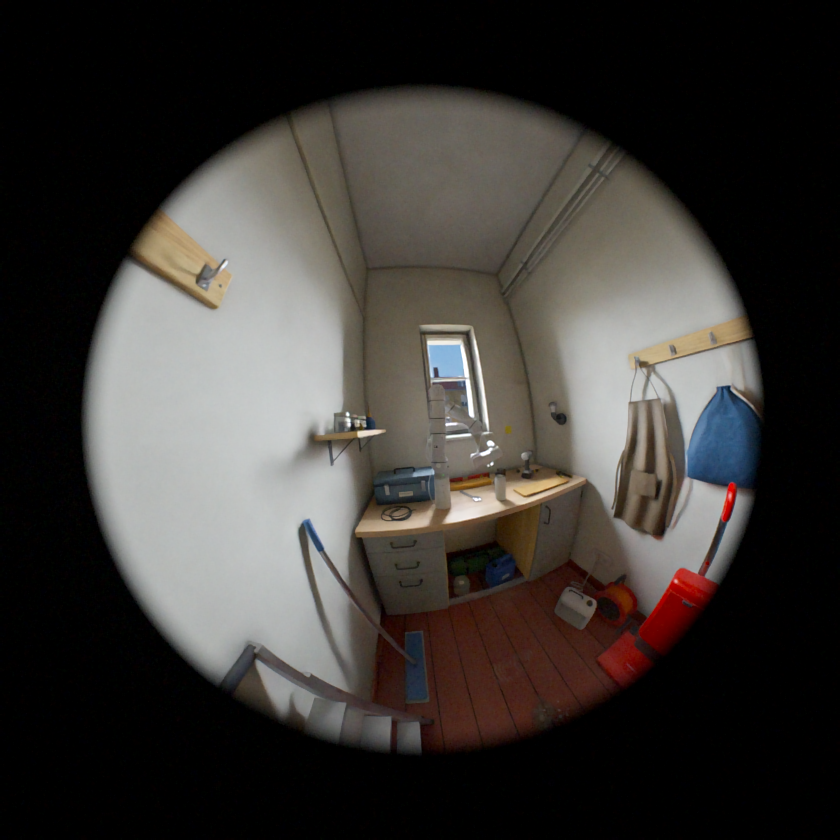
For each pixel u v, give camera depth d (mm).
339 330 738
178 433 94
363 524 696
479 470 1292
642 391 427
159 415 67
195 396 122
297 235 272
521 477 1072
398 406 1249
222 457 167
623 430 550
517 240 924
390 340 1264
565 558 768
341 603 362
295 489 355
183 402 103
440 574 679
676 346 221
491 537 1281
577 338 768
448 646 439
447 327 1362
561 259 644
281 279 277
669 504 251
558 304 830
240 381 214
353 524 686
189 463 106
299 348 416
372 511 835
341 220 526
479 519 692
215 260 89
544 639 336
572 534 777
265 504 242
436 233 937
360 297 1113
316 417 521
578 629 299
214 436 156
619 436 575
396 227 852
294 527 310
